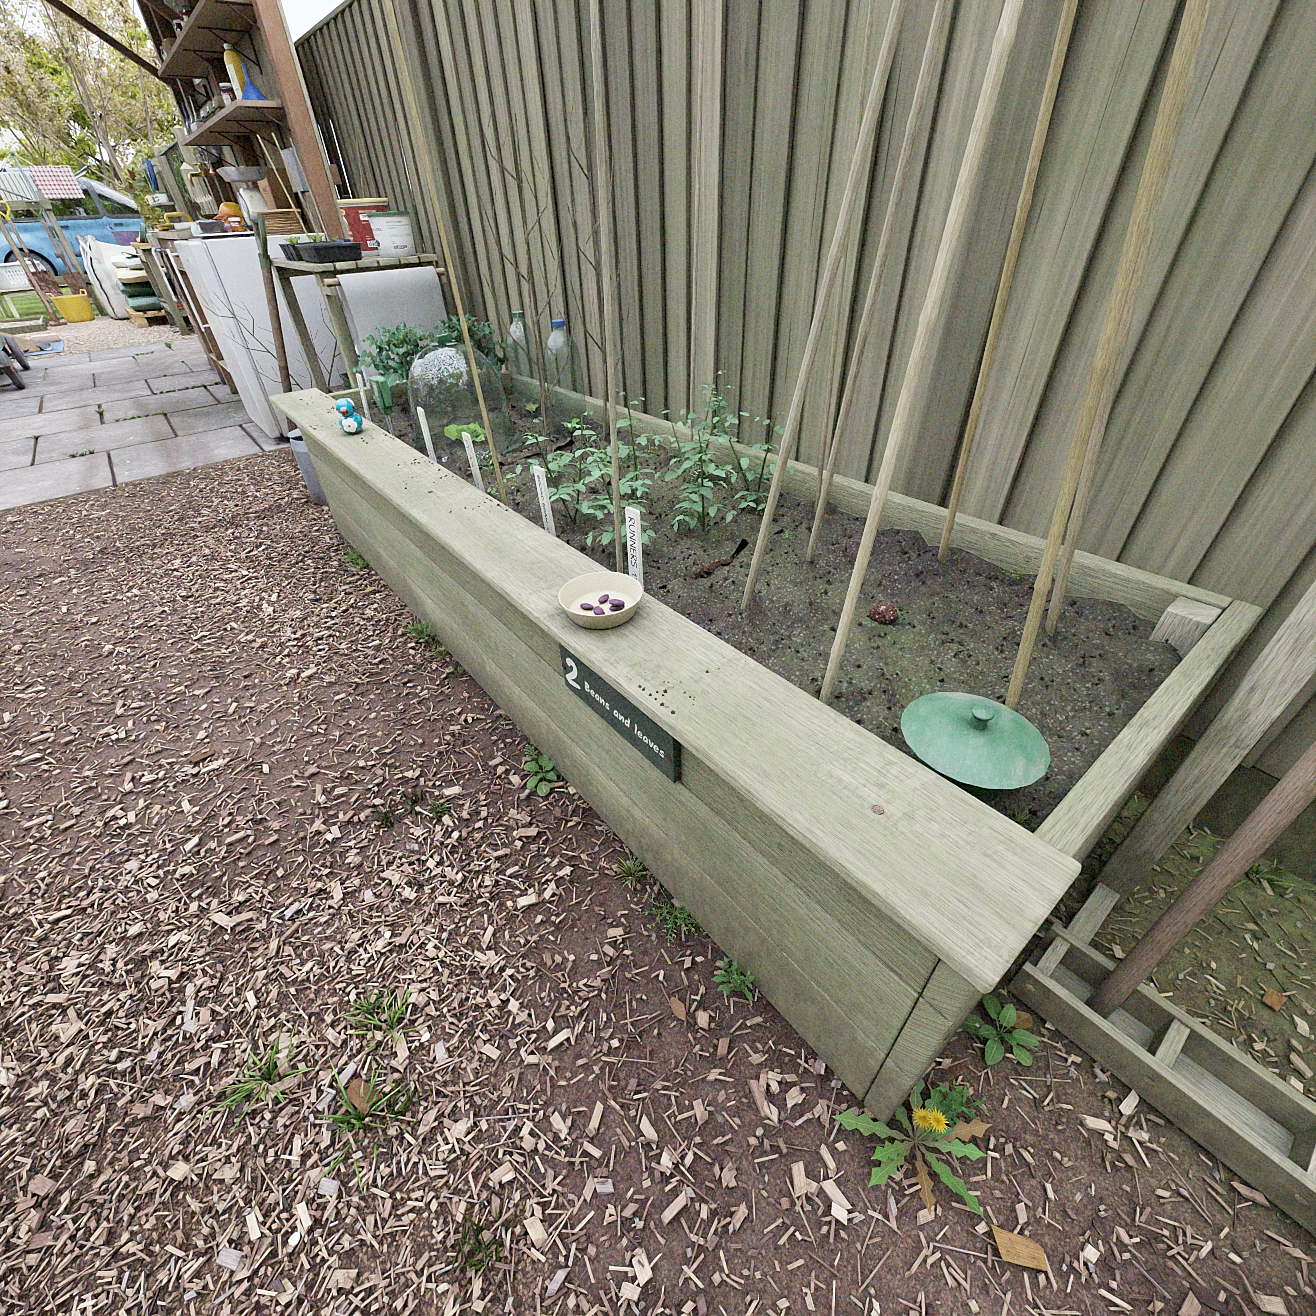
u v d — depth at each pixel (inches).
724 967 32.28
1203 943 34.75
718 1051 30.99
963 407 40.96
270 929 37.62
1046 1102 28.76
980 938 16.75
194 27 101.18
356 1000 34.24
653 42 48.60
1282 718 34.68
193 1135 29.10
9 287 306.18
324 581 73.45
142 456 116.00
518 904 38.21
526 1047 31.57
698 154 42.33
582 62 55.78
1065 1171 27.00
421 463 50.53
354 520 71.37
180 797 46.29
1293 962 33.70
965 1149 26.70
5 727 53.92
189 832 44.10
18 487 104.66
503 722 51.62
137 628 66.81
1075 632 32.93
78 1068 31.63
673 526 45.96
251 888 39.95
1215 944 34.70
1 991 35.48
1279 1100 26.97
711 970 34.66
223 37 107.48
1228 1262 24.55
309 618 66.50
